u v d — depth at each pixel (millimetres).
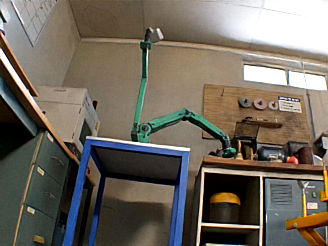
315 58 2958
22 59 2007
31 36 2066
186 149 1534
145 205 2243
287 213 1608
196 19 2767
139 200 2264
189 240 2102
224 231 1787
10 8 1716
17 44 1900
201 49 3026
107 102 2719
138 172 1958
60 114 1960
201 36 2971
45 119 1285
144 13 2777
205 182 2130
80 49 3071
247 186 2036
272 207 1645
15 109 1091
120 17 2852
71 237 1293
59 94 2043
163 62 2946
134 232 2138
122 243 2096
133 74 2876
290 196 1673
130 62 2955
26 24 1956
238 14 2626
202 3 2575
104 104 2708
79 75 2889
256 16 2608
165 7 2677
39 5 2096
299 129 2522
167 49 3036
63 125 1916
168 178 1998
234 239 2080
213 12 2654
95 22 2942
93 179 2352
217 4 2559
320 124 2568
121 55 3006
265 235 1558
